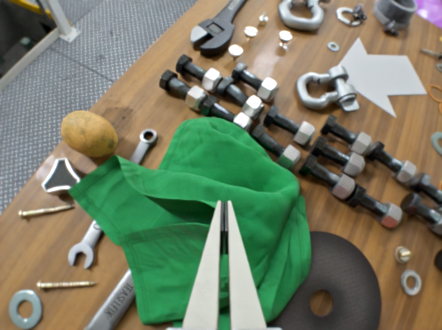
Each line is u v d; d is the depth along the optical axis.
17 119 1.199
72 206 0.233
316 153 0.257
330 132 0.273
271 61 0.318
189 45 0.318
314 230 0.244
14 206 0.230
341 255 0.230
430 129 0.301
